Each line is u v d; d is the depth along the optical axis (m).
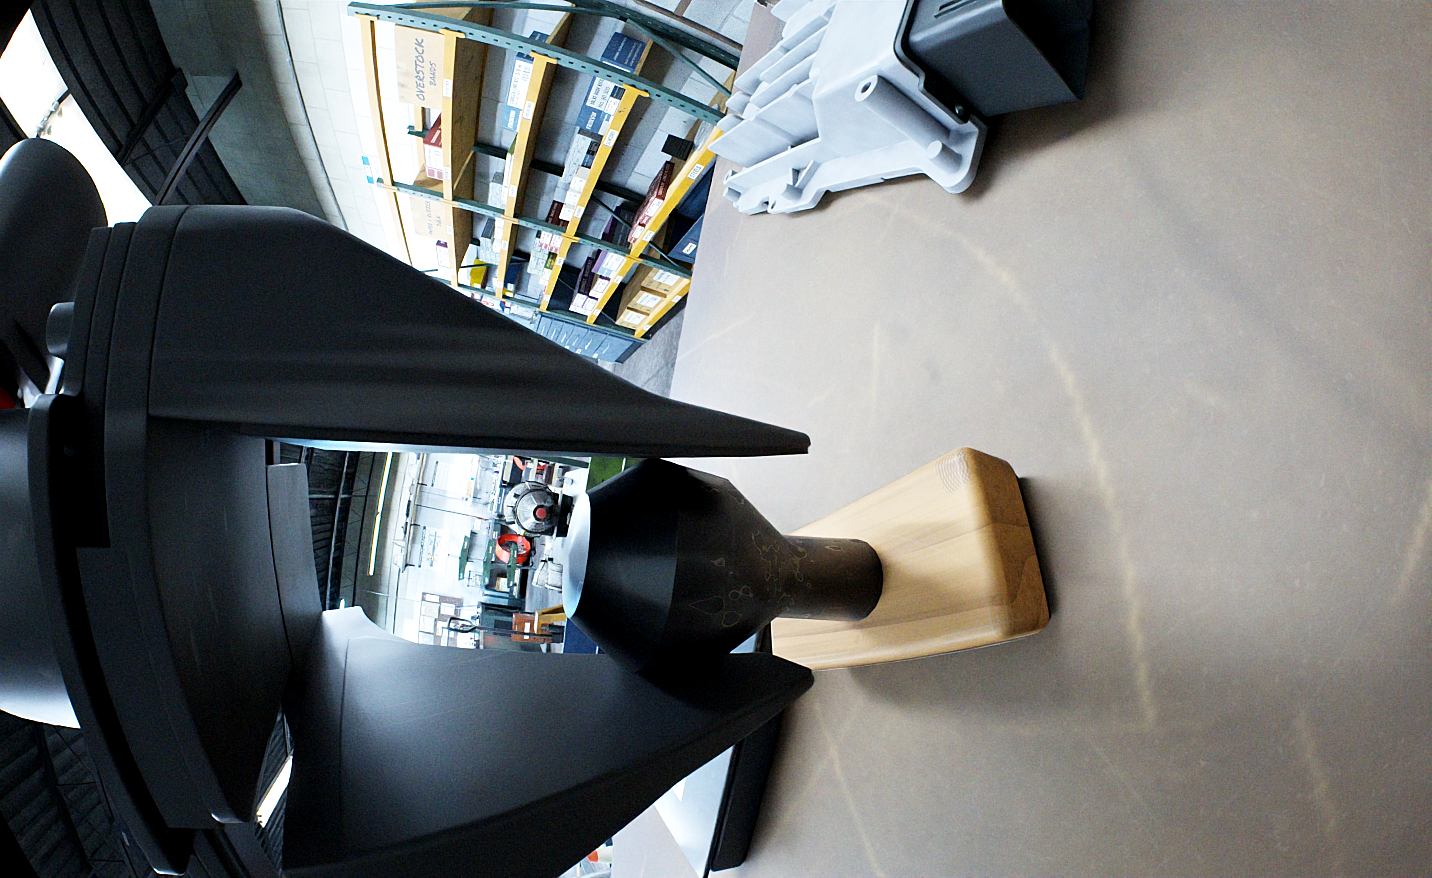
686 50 1.661
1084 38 0.073
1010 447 0.095
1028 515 0.087
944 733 0.090
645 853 0.200
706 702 0.062
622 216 2.754
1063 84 0.074
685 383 0.285
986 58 0.079
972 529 0.075
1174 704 0.050
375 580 7.842
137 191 0.762
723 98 1.744
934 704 0.095
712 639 0.064
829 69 0.120
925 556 0.082
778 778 0.133
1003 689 0.081
